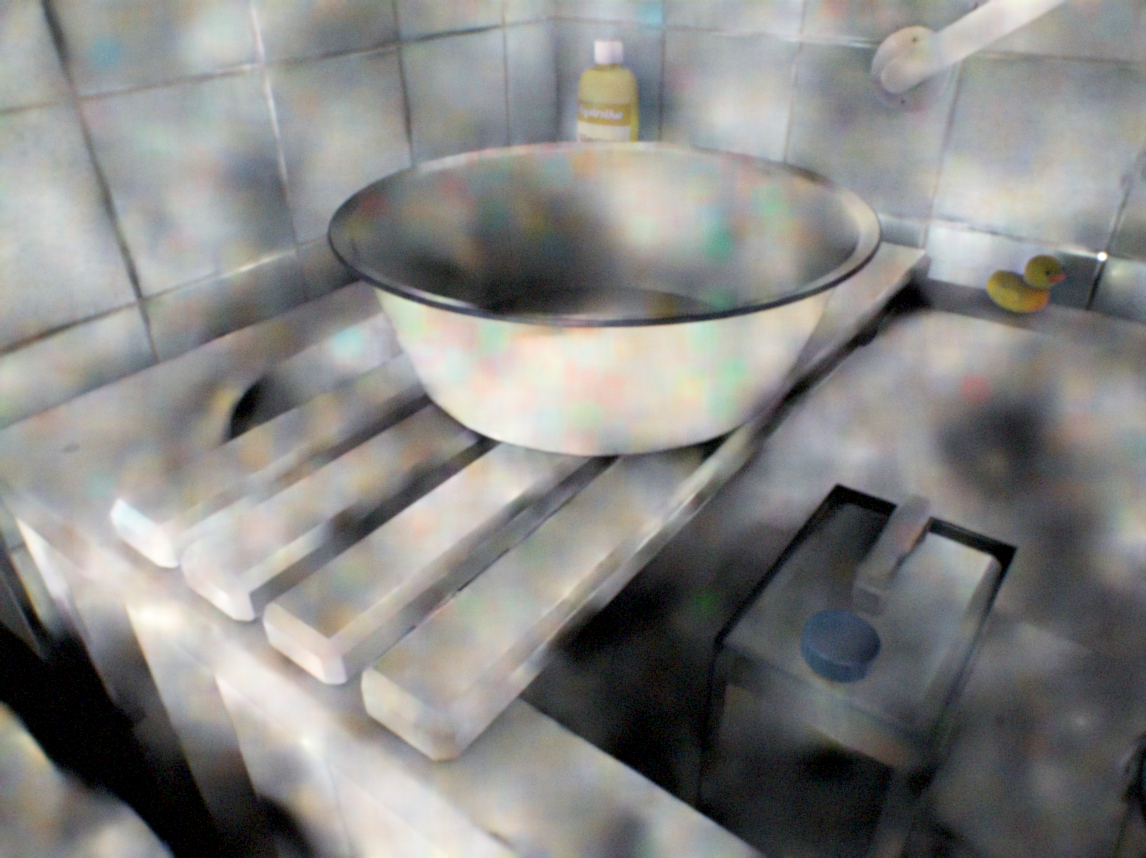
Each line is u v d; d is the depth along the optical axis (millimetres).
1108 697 809
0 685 878
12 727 523
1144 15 646
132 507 475
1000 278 754
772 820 609
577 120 942
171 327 693
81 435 596
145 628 569
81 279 623
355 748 382
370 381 597
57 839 457
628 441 498
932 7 728
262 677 416
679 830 339
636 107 909
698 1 848
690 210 697
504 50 908
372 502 483
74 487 543
